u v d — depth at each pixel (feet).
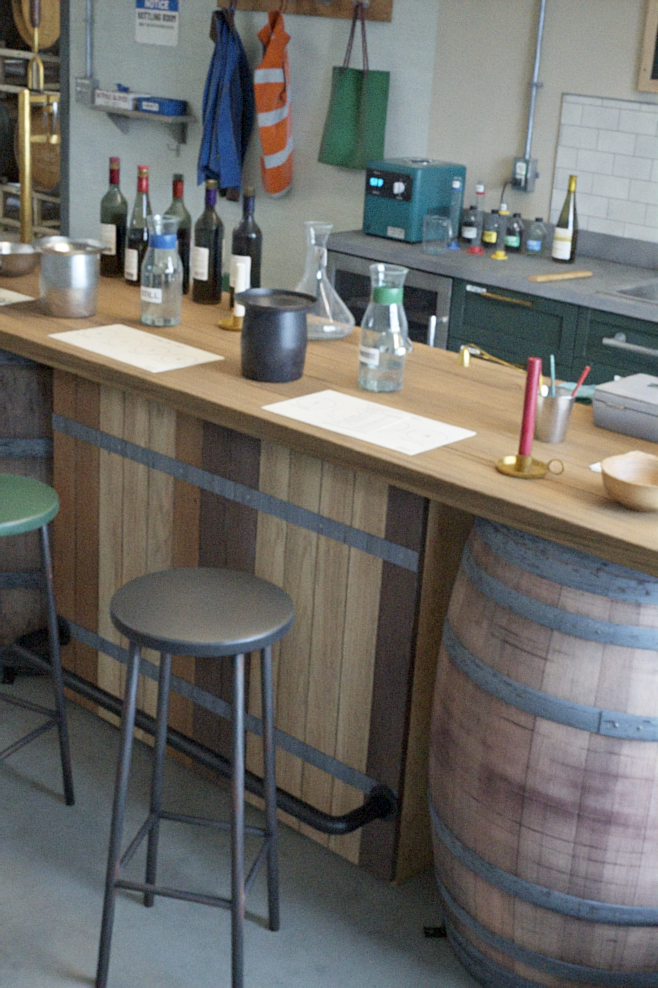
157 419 10.341
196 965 8.874
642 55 15.640
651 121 15.787
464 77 17.382
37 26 12.331
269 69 18.859
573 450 8.503
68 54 22.272
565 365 14.978
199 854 9.998
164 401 9.338
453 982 8.875
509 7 16.751
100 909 9.343
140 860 9.886
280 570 9.784
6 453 11.433
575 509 7.519
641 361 14.355
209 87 19.703
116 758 11.145
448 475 7.916
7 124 31.697
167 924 9.239
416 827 9.751
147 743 11.250
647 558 7.079
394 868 9.689
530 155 16.897
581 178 16.534
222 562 10.180
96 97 21.383
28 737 9.896
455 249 16.554
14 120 31.796
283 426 8.633
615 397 8.843
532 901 8.180
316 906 9.519
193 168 20.932
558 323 14.961
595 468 8.170
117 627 7.894
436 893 9.740
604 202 16.395
